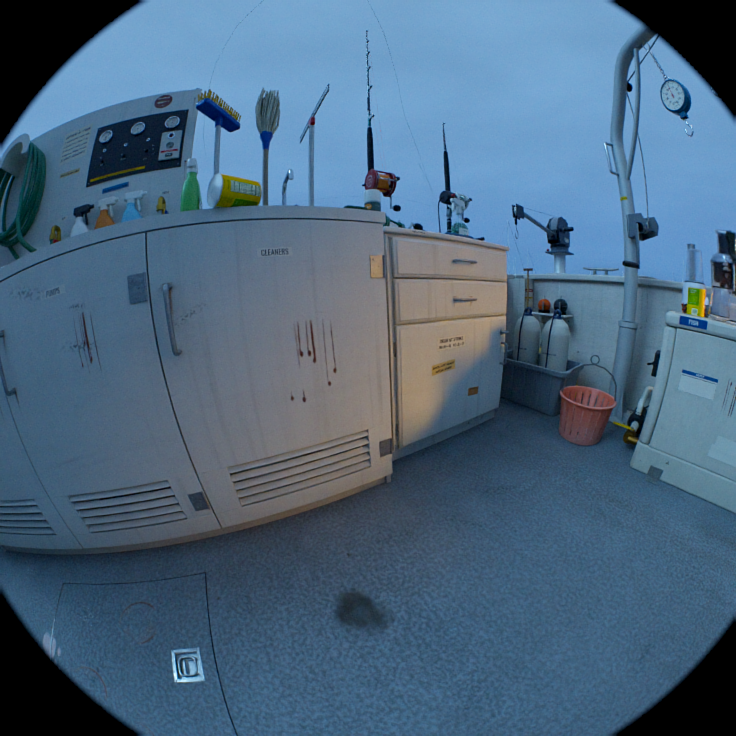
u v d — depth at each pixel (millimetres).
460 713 189
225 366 529
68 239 276
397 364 866
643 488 601
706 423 440
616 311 1162
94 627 189
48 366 303
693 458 478
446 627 381
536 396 1287
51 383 312
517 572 480
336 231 579
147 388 447
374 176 1037
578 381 1467
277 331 570
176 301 446
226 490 582
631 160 662
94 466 392
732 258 361
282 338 579
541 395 1257
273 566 542
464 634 357
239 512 610
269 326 559
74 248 291
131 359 418
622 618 255
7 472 212
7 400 227
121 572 391
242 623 373
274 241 518
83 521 372
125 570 403
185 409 500
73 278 307
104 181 500
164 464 491
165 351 455
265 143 762
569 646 256
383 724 183
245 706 184
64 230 463
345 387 688
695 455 472
